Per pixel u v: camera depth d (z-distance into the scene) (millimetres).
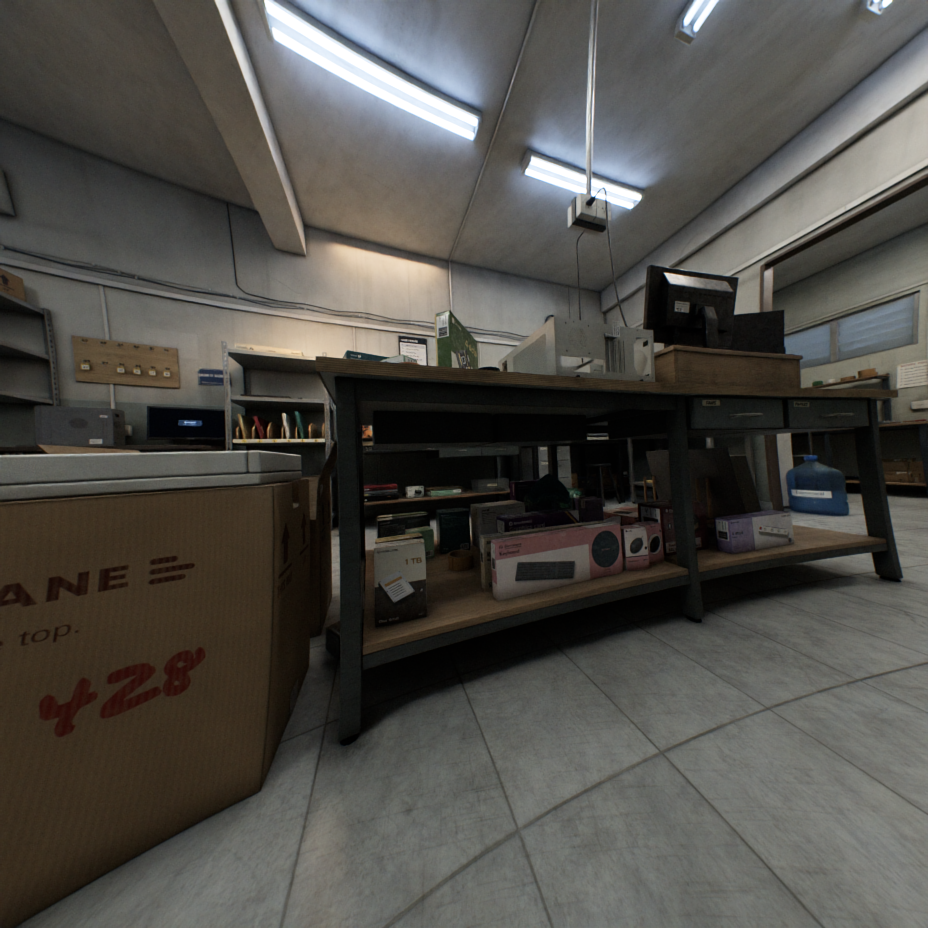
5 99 2306
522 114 2149
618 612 1012
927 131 2159
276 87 2032
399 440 1027
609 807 489
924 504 2995
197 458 531
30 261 2377
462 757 556
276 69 1963
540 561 822
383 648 624
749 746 589
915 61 2192
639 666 764
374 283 3147
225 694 528
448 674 751
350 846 463
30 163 2425
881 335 3967
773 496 2627
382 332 3151
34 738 474
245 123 1940
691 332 1163
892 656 864
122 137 2384
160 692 505
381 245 3192
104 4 1860
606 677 728
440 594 826
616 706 651
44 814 478
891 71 2253
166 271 2587
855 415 1275
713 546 1177
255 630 541
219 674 526
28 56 2095
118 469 506
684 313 1107
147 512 505
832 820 508
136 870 490
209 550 526
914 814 535
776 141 2564
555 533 849
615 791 507
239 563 537
